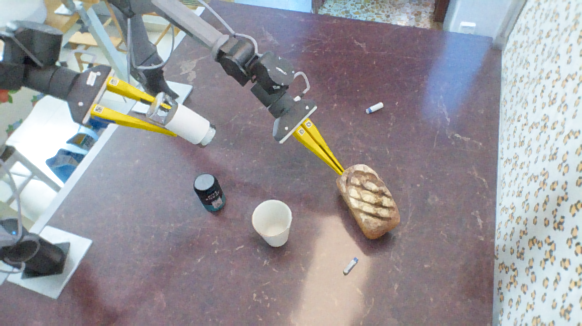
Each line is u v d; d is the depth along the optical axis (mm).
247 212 904
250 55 744
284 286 798
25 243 740
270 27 1302
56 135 2197
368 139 1000
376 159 962
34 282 835
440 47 1181
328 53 1204
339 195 911
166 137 1056
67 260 859
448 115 1025
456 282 777
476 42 1181
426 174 926
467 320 735
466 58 1144
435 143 976
